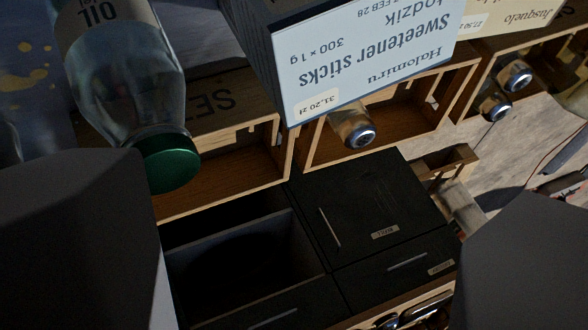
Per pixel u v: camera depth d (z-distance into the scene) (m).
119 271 0.082
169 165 0.272
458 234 3.159
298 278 2.121
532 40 0.550
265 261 2.189
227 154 0.565
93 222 0.072
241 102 0.455
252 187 0.545
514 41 0.546
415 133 0.615
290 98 0.325
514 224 0.061
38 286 0.064
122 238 0.083
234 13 0.354
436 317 2.218
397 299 1.701
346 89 0.345
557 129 3.890
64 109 0.426
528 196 0.071
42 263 0.064
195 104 0.449
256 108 0.453
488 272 0.050
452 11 0.326
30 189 0.069
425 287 1.736
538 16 0.447
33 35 0.360
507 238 0.058
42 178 0.073
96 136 0.421
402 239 1.853
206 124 0.438
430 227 1.893
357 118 0.502
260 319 1.638
